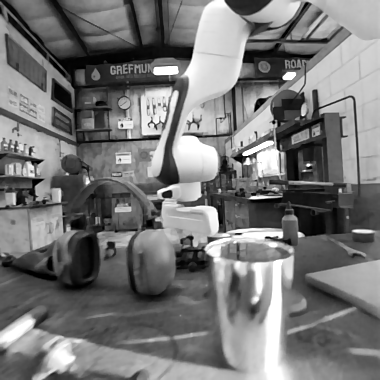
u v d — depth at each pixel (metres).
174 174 0.621
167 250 0.453
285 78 6.919
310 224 2.636
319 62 2.477
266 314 0.239
